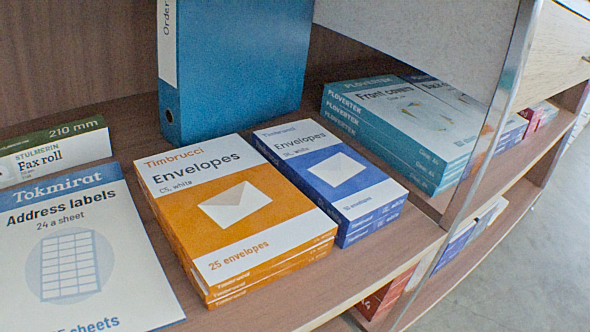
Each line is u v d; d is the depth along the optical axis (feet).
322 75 3.121
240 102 2.045
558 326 2.842
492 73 1.292
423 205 1.808
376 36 1.780
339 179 1.586
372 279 1.348
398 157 1.964
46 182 1.551
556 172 5.671
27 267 1.130
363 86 2.377
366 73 3.319
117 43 2.195
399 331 2.479
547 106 3.297
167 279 1.250
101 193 1.548
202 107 1.860
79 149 1.689
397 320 2.064
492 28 1.224
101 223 1.397
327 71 3.225
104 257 1.256
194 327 1.102
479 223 3.082
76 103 2.237
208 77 1.790
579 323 2.859
